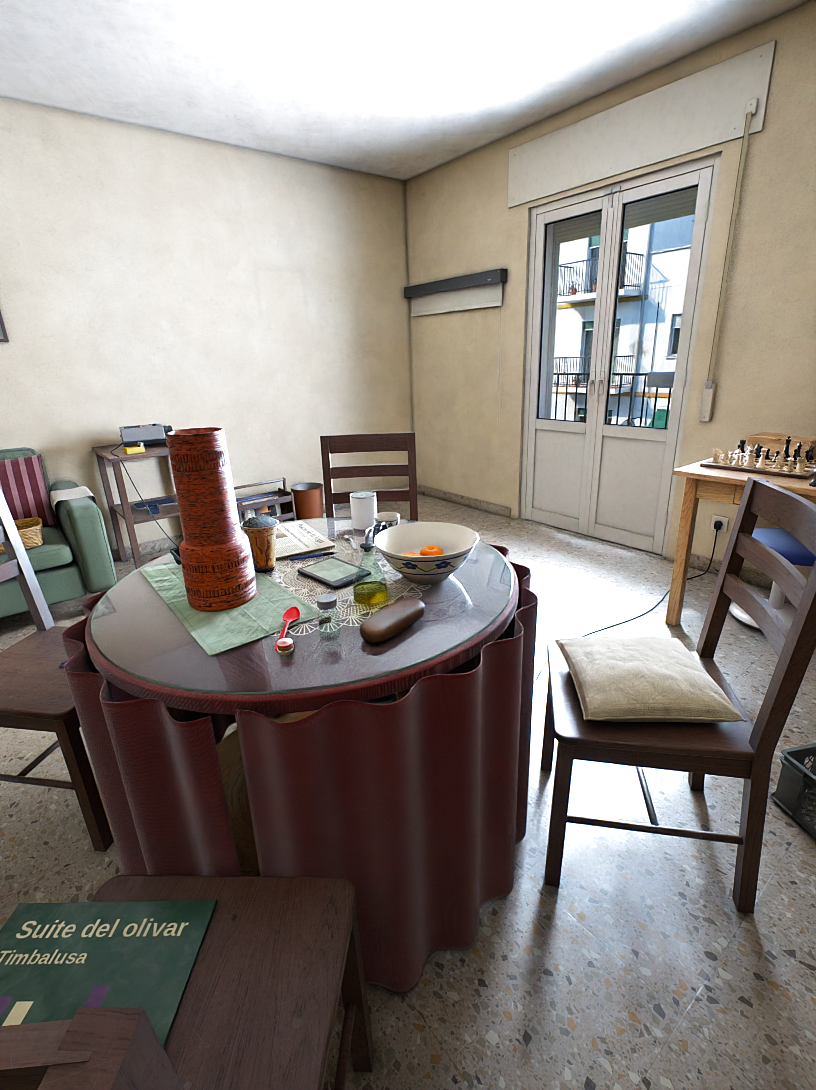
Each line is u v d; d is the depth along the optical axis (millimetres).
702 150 2611
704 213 2694
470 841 1047
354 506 1588
